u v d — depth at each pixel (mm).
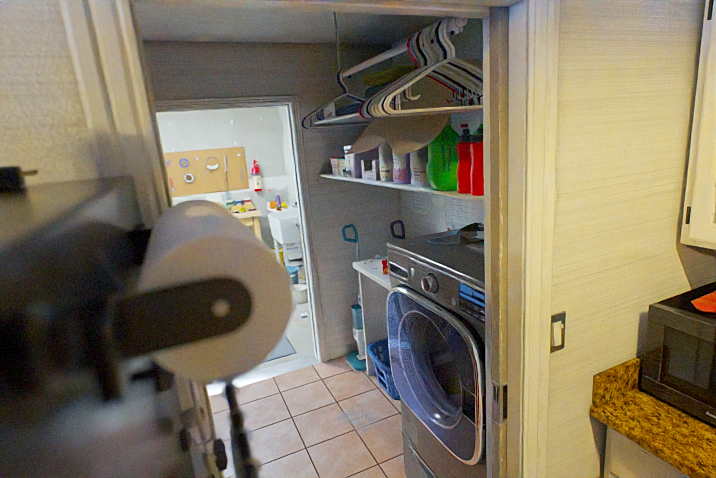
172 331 317
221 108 2812
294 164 3086
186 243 318
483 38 1042
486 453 1344
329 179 3135
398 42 3070
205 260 326
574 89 1013
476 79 1232
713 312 1158
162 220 495
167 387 518
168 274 317
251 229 6103
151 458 352
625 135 1119
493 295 1132
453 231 1957
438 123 1458
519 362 1121
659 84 1138
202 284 320
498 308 1122
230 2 770
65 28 593
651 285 1295
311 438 2542
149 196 666
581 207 1100
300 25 2454
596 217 1132
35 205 283
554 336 1135
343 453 2400
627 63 1072
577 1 967
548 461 1243
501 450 1227
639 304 1287
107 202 367
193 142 5670
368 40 2979
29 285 160
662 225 1261
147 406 380
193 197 5797
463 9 949
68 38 587
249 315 340
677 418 1187
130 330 305
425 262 1582
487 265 1174
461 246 1701
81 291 231
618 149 1118
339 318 3412
